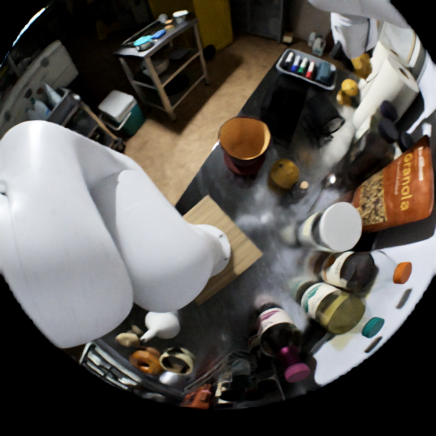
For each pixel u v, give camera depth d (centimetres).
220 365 28.2
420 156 18.5
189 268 13.0
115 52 108.8
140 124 171.4
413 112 27.9
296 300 34.4
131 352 28.6
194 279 12.8
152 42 104.4
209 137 159.4
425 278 7.6
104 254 7.1
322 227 26.8
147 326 32.1
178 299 11.8
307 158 48.1
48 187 6.2
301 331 30.3
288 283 36.6
